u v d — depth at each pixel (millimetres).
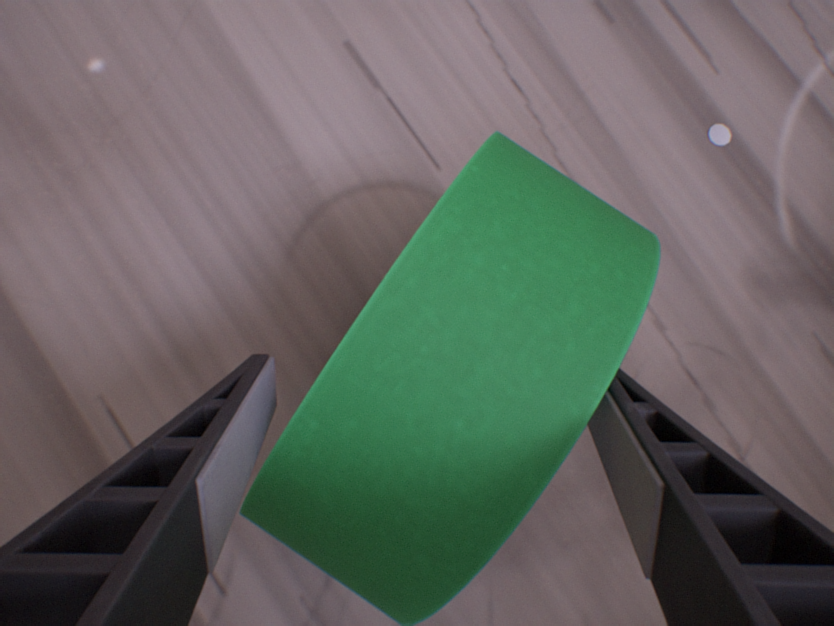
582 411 130
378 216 262
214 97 265
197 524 107
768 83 286
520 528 246
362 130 268
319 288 255
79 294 248
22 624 88
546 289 136
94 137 258
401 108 271
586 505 249
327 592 237
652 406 128
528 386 131
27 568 85
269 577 236
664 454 111
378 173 265
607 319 137
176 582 98
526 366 131
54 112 259
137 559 86
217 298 252
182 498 100
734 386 262
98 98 261
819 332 269
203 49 268
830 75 289
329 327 253
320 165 264
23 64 261
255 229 257
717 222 273
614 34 284
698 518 94
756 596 80
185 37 268
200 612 232
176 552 98
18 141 256
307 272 256
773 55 289
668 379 260
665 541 103
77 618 87
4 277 247
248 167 261
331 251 258
